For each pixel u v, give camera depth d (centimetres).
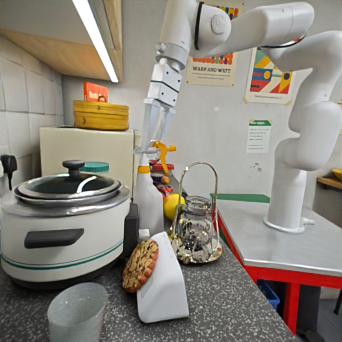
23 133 83.4
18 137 80.0
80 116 85.8
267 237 74.9
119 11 63.6
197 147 145.6
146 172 58.7
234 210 95.7
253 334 37.2
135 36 127.7
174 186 112.9
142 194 57.9
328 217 172.1
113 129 88.4
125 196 47.0
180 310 37.3
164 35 54.2
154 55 130.9
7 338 35.3
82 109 84.4
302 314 147.9
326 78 71.4
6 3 51.0
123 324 37.1
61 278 40.4
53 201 39.4
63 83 126.1
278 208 80.6
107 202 42.9
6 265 41.6
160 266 39.4
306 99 74.0
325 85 72.2
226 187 154.6
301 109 72.7
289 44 70.3
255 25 61.9
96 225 41.2
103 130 86.7
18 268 40.2
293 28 63.7
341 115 67.1
